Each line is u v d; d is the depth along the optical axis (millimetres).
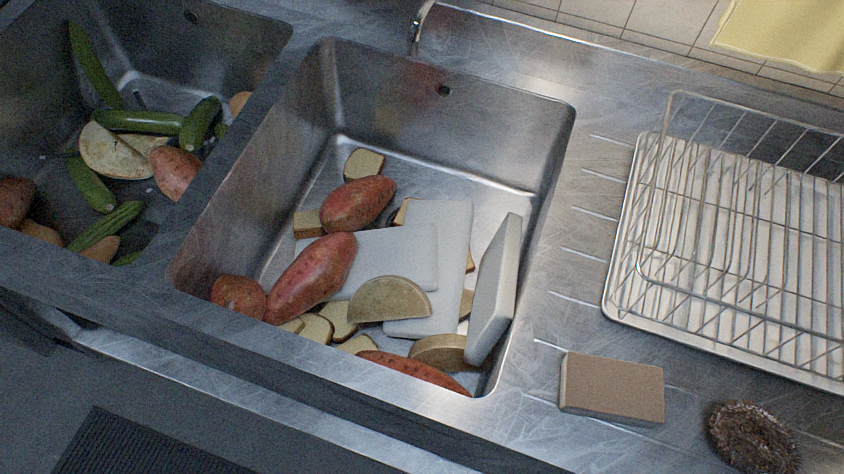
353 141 1180
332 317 971
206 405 1445
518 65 929
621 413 636
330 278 901
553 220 801
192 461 1377
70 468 1360
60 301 951
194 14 1043
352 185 1018
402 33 958
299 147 1038
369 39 968
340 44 980
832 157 865
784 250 751
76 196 1095
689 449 654
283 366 704
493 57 933
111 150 1087
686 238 788
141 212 1082
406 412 679
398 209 1110
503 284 826
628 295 743
